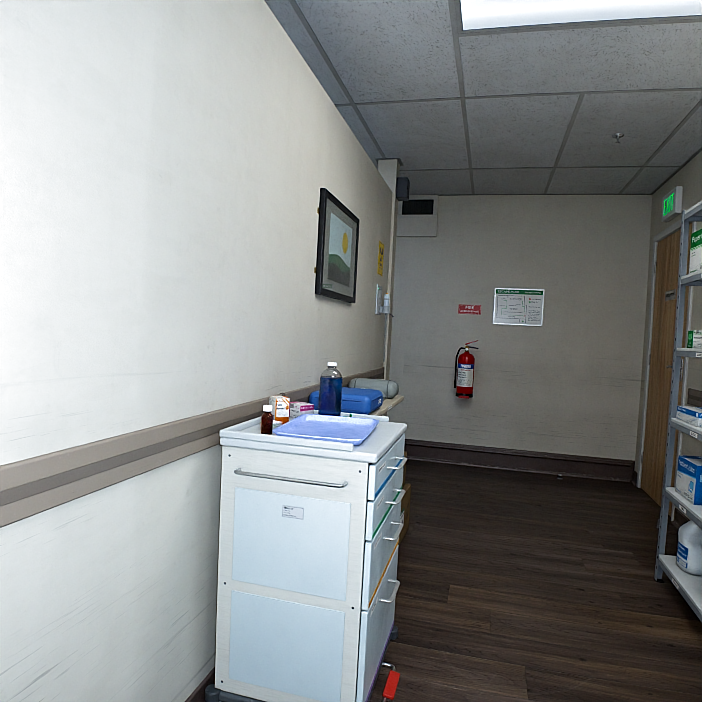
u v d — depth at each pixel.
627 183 4.045
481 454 4.675
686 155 3.371
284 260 1.922
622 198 4.354
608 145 3.303
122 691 1.141
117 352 1.078
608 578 2.512
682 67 2.302
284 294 1.942
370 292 3.317
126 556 1.139
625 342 4.372
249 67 1.560
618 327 4.384
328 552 1.349
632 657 1.860
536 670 1.772
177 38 1.202
